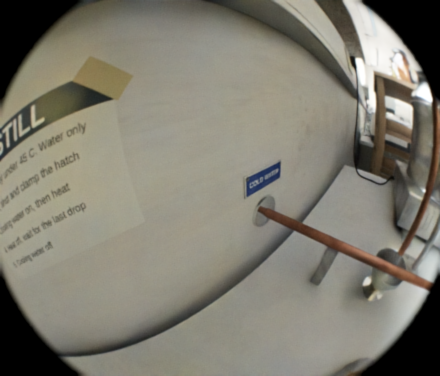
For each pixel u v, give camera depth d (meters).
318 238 0.155
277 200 0.235
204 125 0.123
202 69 0.105
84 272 0.086
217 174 0.147
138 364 0.082
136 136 0.094
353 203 0.310
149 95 0.089
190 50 0.092
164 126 0.104
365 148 0.938
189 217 0.141
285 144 0.207
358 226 0.244
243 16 0.102
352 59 0.269
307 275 0.189
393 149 0.580
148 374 0.072
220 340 0.126
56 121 0.054
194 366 0.093
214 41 0.100
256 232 0.223
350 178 0.419
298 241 0.249
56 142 0.058
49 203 0.062
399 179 0.242
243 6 0.083
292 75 0.179
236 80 0.127
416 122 0.132
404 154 0.513
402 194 0.198
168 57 0.085
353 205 0.304
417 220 0.069
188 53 0.093
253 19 0.110
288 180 0.241
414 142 0.162
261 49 0.132
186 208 0.136
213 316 0.156
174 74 0.094
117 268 0.106
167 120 0.104
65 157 0.065
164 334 0.131
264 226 0.233
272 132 0.181
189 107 0.110
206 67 0.106
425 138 0.108
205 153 0.132
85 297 0.087
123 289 0.113
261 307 0.161
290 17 0.092
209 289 0.197
